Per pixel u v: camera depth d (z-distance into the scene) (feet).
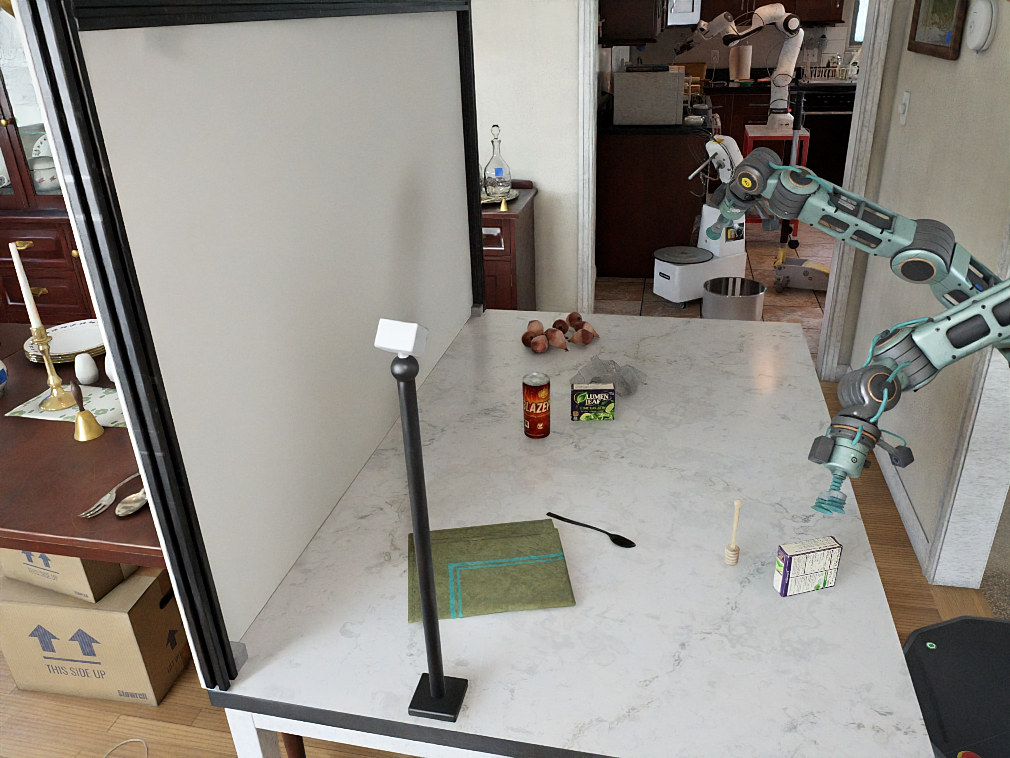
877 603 3.540
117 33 2.499
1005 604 7.216
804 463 4.627
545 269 11.742
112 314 2.514
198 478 3.100
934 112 8.207
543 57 10.448
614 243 15.943
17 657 6.523
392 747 3.184
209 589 3.056
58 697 6.640
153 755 6.082
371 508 4.379
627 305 14.733
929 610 7.193
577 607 3.599
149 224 2.717
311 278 3.950
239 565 3.443
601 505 4.322
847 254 10.708
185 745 6.160
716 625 3.459
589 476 4.591
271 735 3.480
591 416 5.176
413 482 2.654
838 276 10.862
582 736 2.960
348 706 3.130
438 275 6.024
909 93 9.096
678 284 14.099
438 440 5.040
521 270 10.646
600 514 4.246
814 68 22.403
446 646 3.408
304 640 3.471
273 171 3.517
